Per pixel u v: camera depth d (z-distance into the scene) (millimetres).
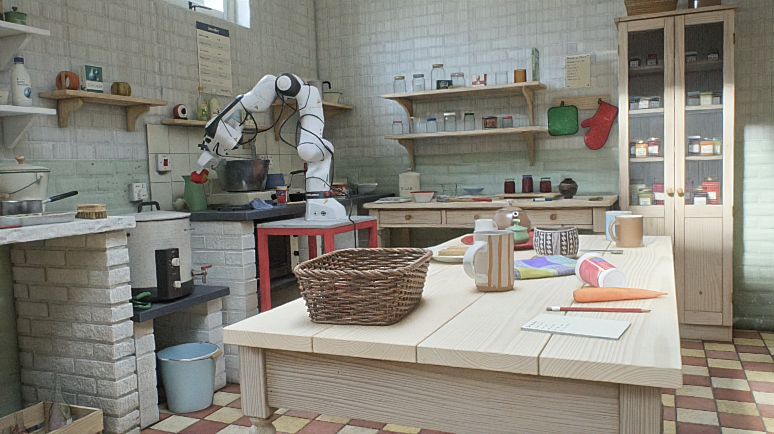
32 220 2072
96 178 2972
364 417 1031
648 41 3891
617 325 1002
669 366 808
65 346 2486
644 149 3660
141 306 2591
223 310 3149
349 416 1042
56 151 2775
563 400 896
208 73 3695
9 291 2577
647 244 1968
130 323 2453
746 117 3726
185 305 2795
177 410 2803
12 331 2586
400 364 996
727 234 3516
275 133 4311
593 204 3526
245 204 3242
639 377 821
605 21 3995
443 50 4442
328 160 3025
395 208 4050
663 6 3616
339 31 4758
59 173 2789
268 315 1179
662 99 3886
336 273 1052
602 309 1110
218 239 3121
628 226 1896
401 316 1103
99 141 2986
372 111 4703
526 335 978
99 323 2408
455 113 4444
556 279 1436
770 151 3692
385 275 1036
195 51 3599
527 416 919
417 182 4408
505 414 933
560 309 1127
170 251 2697
